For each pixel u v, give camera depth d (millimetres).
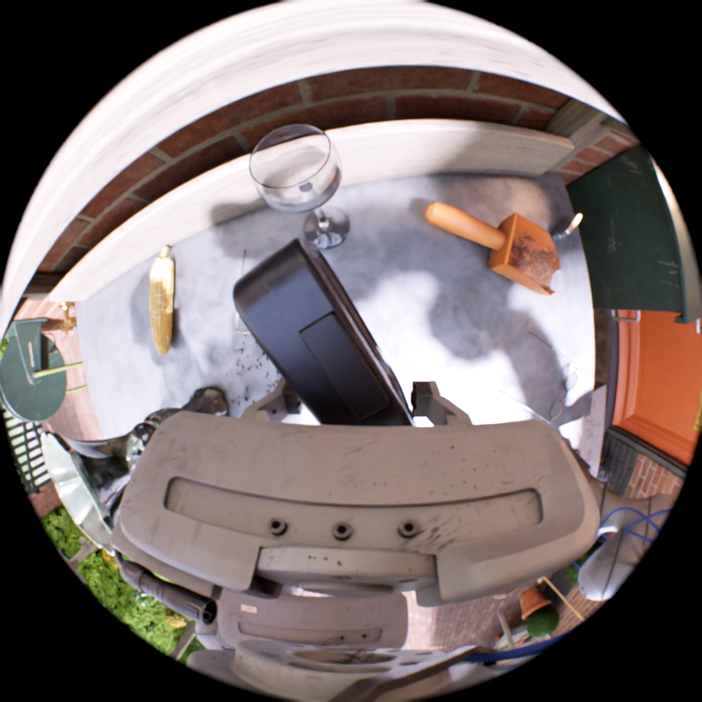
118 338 408
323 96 203
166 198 241
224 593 157
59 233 63
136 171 213
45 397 442
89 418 1524
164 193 302
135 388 420
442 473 82
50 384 477
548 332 348
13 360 301
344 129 218
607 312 1094
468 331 359
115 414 440
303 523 68
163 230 304
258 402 128
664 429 658
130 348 408
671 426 602
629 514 198
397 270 354
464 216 289
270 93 180
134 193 257
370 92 207
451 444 93
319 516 71
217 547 55
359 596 60
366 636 129
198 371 400
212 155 262
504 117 234
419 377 374
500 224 312
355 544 62
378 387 119
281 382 146
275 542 60
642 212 220
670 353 641
